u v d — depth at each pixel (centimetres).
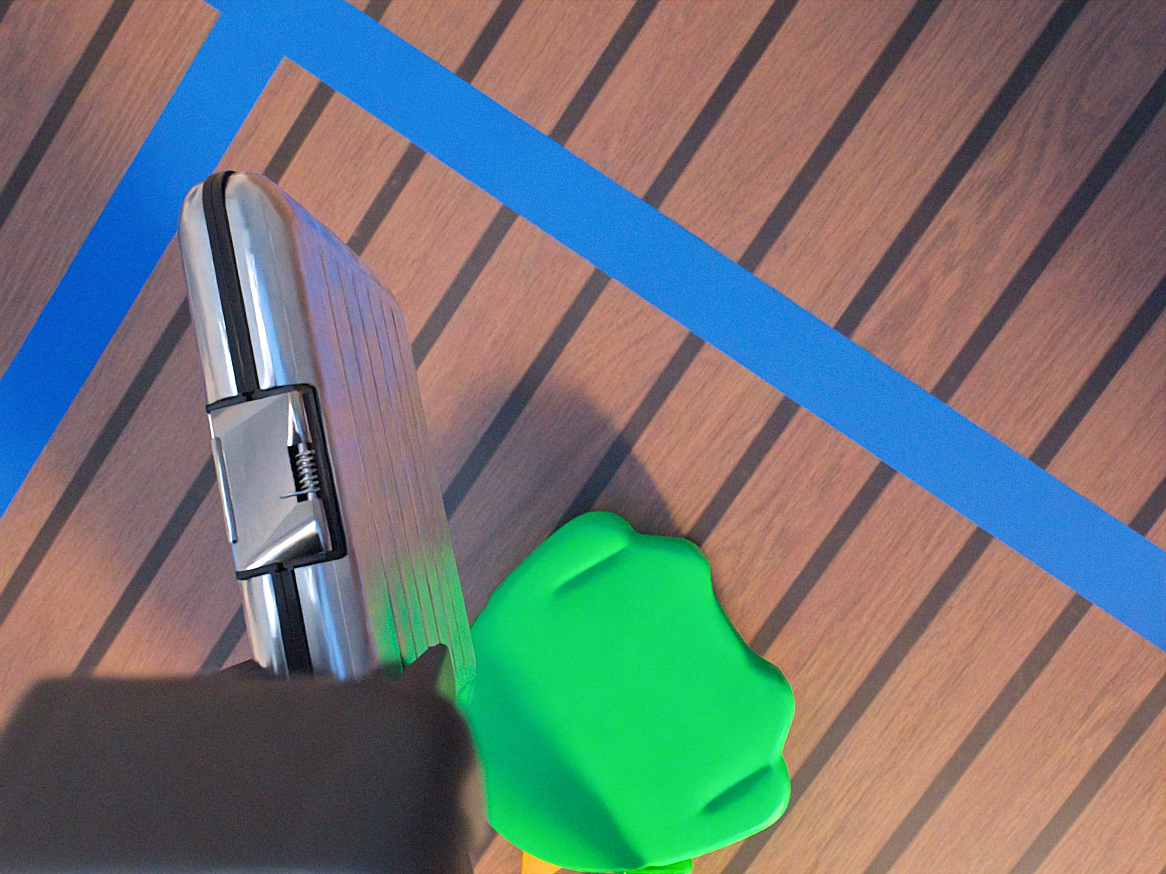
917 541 28.7
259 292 12.9
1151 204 27.6
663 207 28.9
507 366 29.6
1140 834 28.6
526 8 28.9
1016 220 27.9
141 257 30.5
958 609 28.7
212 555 30.8
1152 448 27.9
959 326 28.3
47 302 30.9
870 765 29.2
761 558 29.2
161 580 31.1
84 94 30.4
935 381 28.4
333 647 12.3
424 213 29.6
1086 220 27.8
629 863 27.2
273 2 29.6
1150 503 28.0
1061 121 27.7
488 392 29.7
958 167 28.0
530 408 29.6
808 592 29.1
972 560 28.6
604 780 27.1
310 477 12.5
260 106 29.9
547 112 29.0
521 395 29.6
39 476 31.3
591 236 29.1
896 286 28.4
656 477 29.4
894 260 28.3
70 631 31.5
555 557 27.6
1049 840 28.9
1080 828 28.8
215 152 30.1
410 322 29.8
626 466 29.4
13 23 30.5
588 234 29.1
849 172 28.3
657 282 29.0
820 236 28.5
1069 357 28.0
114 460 31.0
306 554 12.4
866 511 28.8
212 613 31.0
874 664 29.1
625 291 29.1
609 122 28.9
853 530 28.9
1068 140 27.7
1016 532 28.4
